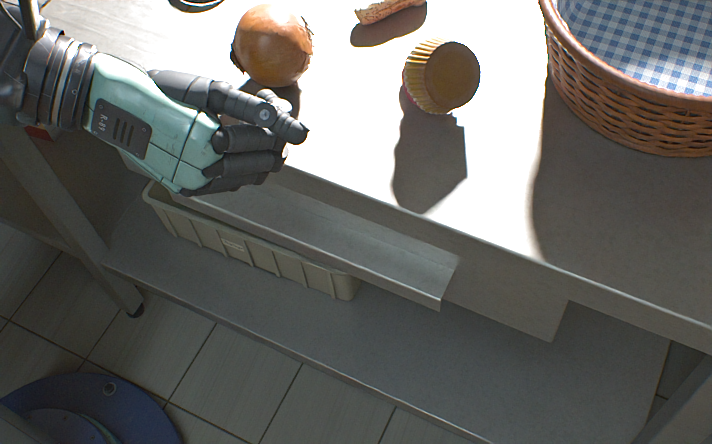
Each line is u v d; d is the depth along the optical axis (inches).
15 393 56.32
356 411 55.84
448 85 24.46
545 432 45.00
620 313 23.13
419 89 24.51
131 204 55.71
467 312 49.41
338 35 28.60
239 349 59.04
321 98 27.00
